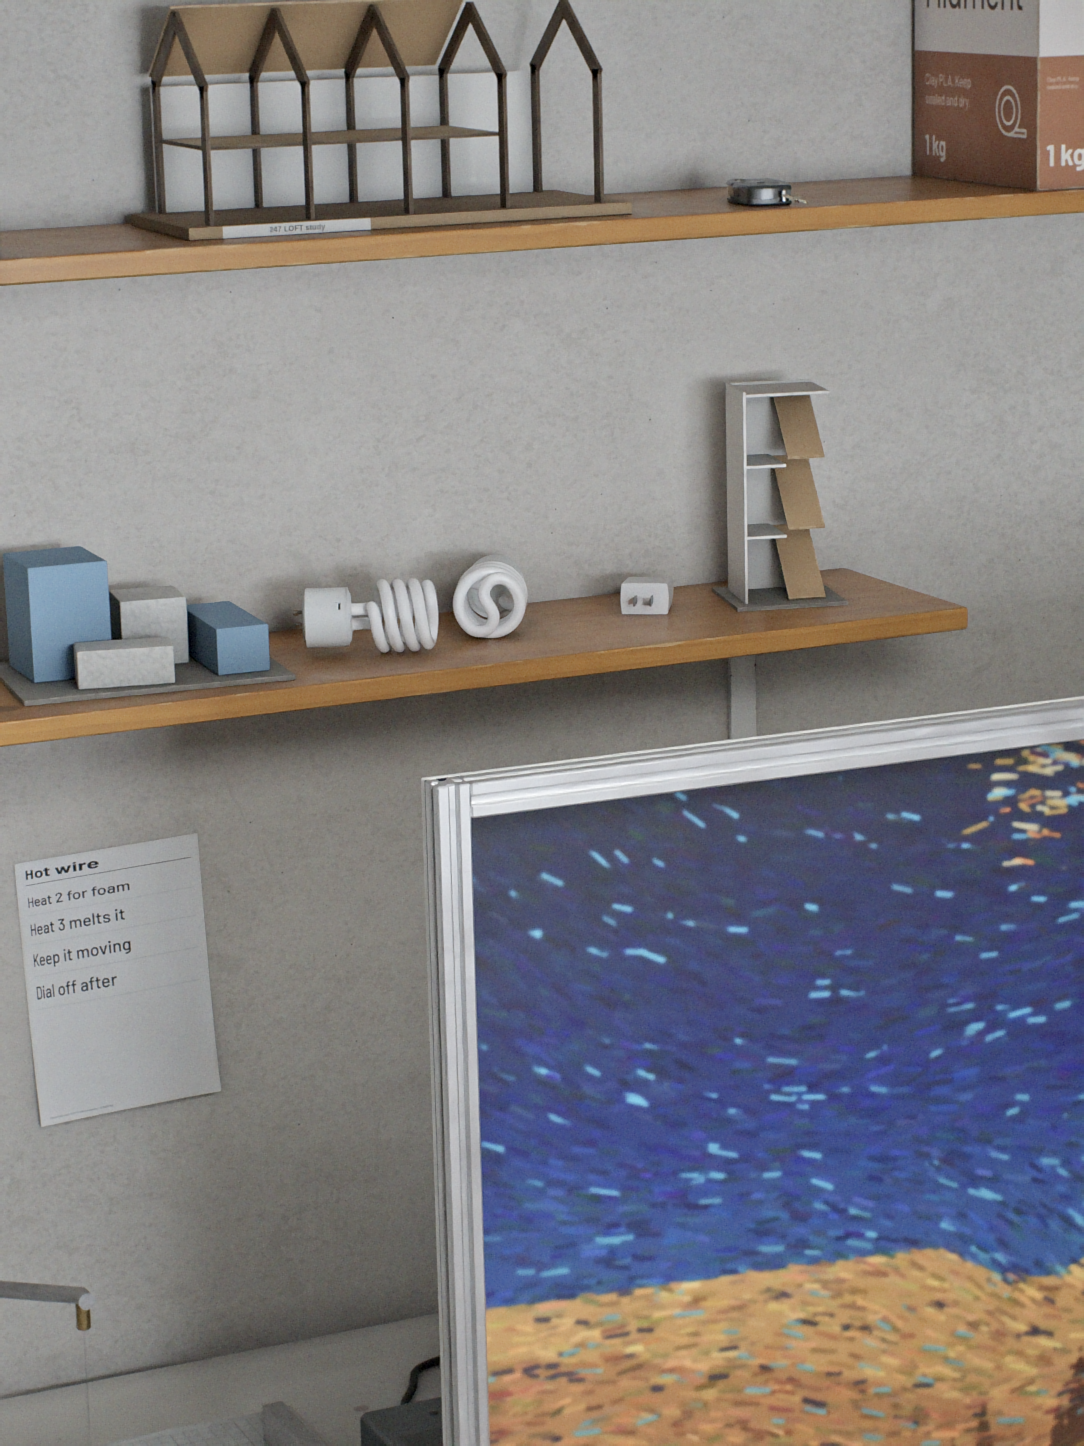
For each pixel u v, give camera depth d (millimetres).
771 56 2778
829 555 2890
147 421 2622
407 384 2704
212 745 2695
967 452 2926
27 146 2543
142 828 2685
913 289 2874
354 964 2782
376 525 2716
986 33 2705
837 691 2919
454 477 2736
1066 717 2048
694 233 2535
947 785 2049
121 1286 2753
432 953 1938
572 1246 2014
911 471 2907
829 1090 2060
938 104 2791
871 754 2004
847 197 2644
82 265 2350
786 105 2792
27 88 2535
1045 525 2972
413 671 2538
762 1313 2073
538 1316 2014
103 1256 2742
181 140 2512
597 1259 2022
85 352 2592
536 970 1969
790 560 2768
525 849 1951
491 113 2638
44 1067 2686
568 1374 2029
